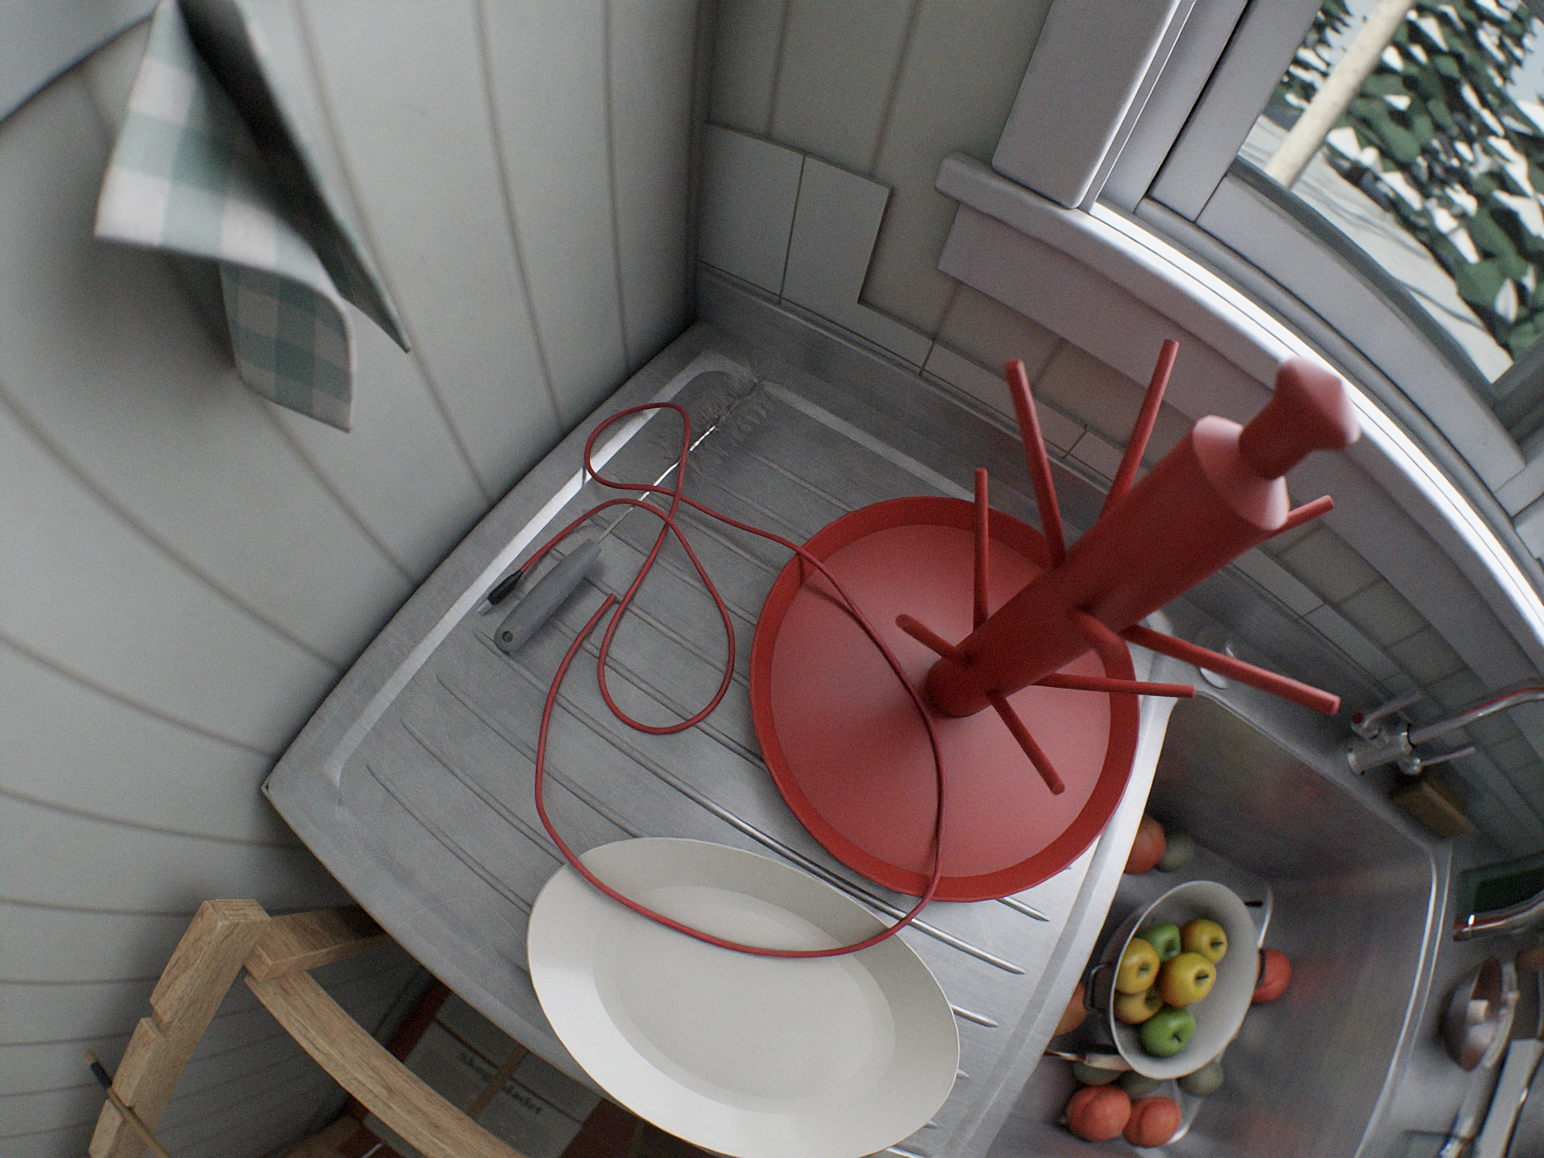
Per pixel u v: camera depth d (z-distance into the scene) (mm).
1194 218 329
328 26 136
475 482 430
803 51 333
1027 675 323
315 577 311
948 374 493
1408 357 279
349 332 170
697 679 417
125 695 185
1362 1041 314
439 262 284
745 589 458
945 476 536
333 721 344
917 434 555
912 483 534
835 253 457
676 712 401
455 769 352
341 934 348
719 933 323
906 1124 252
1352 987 388
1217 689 465
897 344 498
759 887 335
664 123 374
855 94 345
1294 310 317
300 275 129
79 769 153
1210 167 294
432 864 319
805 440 540
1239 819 573
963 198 344
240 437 217
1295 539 399
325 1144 483
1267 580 438
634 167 381
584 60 273
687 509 486
